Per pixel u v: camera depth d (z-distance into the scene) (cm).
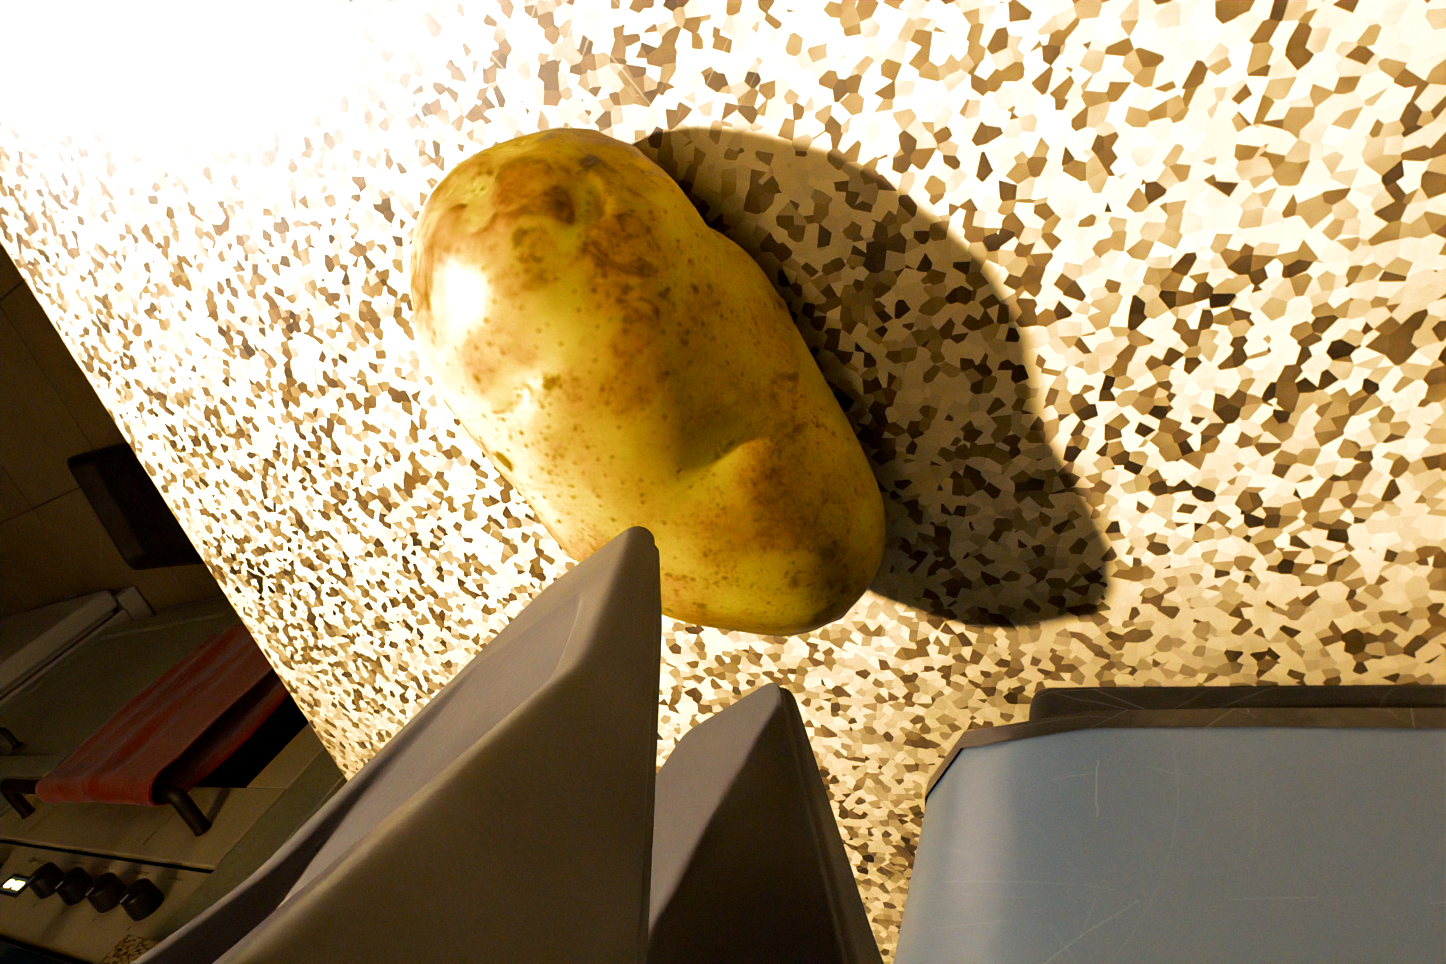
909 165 13.9
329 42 17.0
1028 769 15.4
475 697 7.0
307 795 87.2
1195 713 14.6
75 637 197.8
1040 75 12.4
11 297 169.1
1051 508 16.0
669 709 23.7
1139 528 15.5
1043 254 13.7
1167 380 13.9
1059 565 16.6
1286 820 12.3
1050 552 16.5
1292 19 10.8
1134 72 11.9
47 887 93.4
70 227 23.3
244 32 17.7
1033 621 17.5
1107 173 12.7
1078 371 14.5
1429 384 12.3
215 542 28.6
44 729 151.1
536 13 15.0
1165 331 13.6
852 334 15.9
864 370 16.2
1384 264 11.8
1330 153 11.4
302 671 30.7
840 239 15.0
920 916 14.8
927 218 14.2
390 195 18.5
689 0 13.9
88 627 200.2
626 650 5.8
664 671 23.0
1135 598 16.3
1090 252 13.4
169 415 26.0
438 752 6.6
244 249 21.1
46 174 22.5
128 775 93.3
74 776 101.5
